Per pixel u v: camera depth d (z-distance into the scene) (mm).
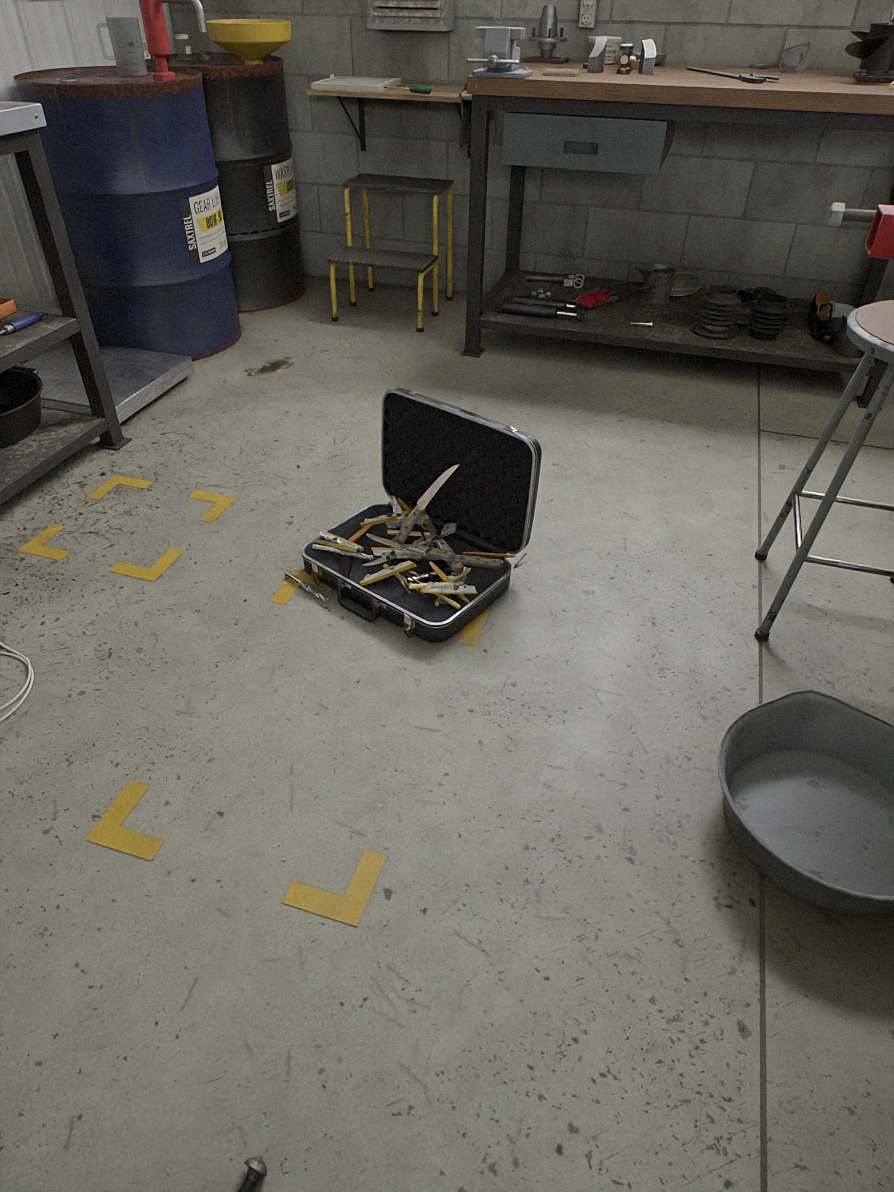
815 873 1268
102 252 2624
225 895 1234
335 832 1325
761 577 1894
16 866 1270
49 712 1533
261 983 1127
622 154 2427
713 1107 1009
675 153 2972
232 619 1756
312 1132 983
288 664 1644
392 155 3285
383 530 1939
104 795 1380
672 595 1837
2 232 2656
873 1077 1038
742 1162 962
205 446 2390
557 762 1446
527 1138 980
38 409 2235
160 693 1575
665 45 2780
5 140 1805
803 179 2895
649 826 1339
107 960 1151
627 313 2948
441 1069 1041
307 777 1415
